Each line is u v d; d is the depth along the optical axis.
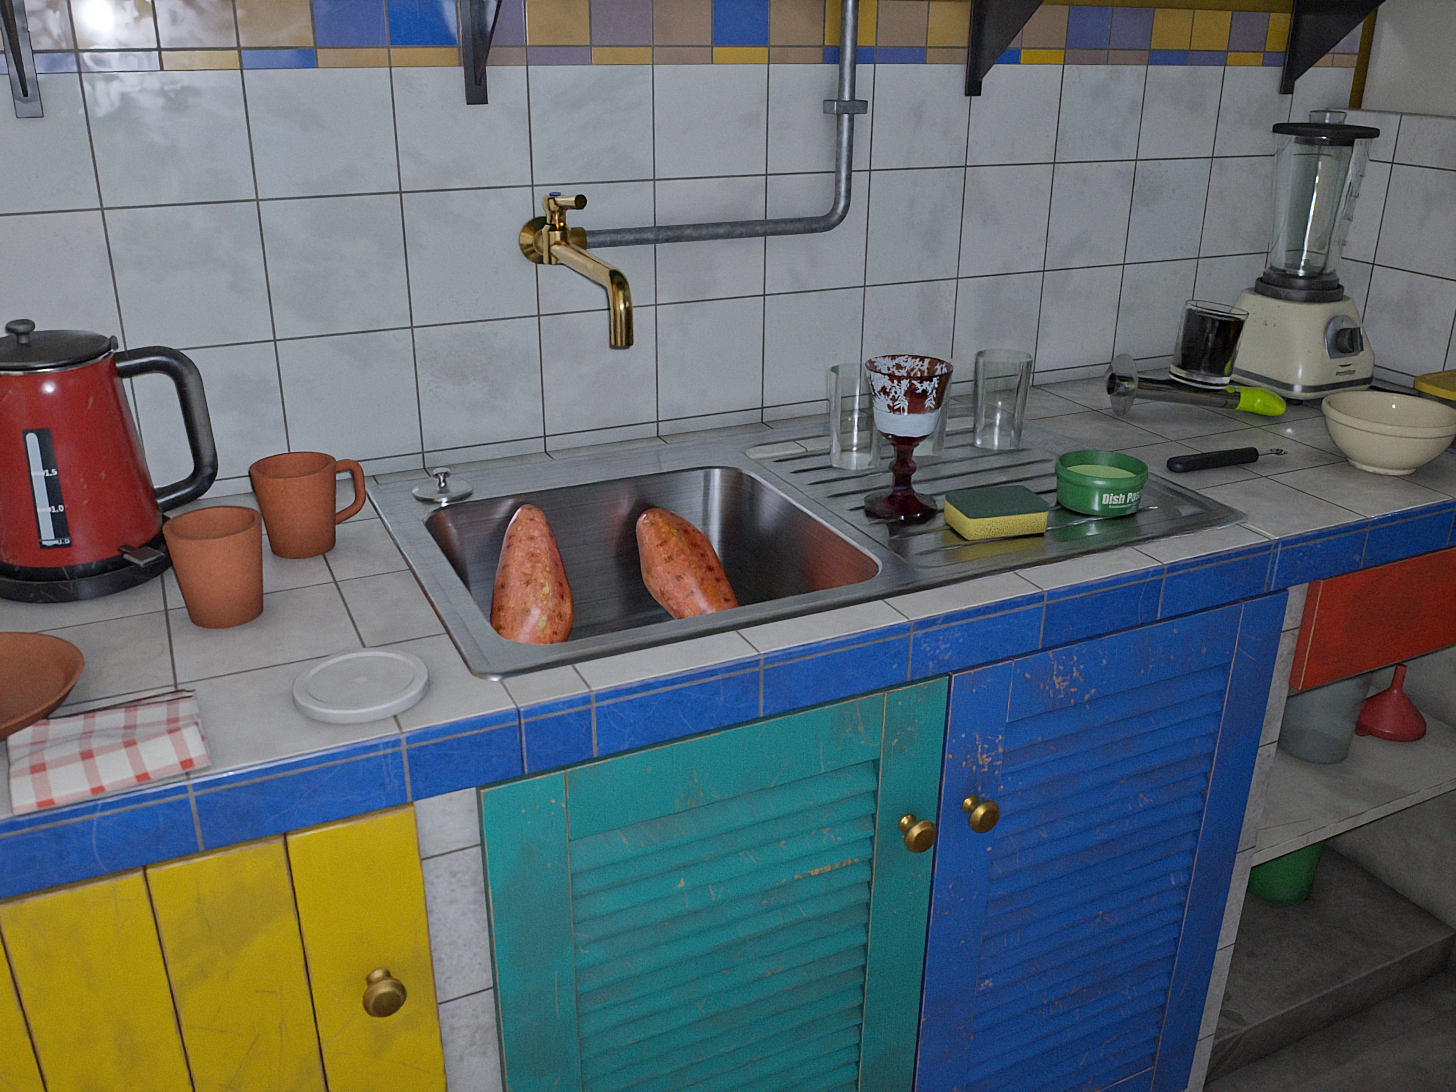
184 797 0.862
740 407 1.629
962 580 1.180
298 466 1.248
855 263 1.630
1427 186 1.766
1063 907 1.352
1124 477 1.383
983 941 1.323
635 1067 1.160
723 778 1.073
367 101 1.301
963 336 1.747
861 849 1.186
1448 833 1.894
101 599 1.128
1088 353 1.860
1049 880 1.336
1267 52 1.809
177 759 0.855
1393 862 1.995
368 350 1.393
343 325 1.371
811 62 1.504
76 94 1.183
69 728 0.906
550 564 1.338
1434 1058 1.765
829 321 1.643
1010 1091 1.435
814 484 1.440
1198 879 1.443
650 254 1.501
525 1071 1.091
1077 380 1.865
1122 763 1.319
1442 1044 1.790
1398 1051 1.778
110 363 1.120
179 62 1.212
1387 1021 1.834
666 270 1.517
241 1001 0.941
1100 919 1.399
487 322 1.442
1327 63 1.868
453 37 1.316
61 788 0.825
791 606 1.123
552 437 1.528
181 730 0.865
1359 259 1.887
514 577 1.321
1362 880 2.020
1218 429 1.642
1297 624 1.384
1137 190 1.793
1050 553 1.239
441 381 1.442
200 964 0.915
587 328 1.498
